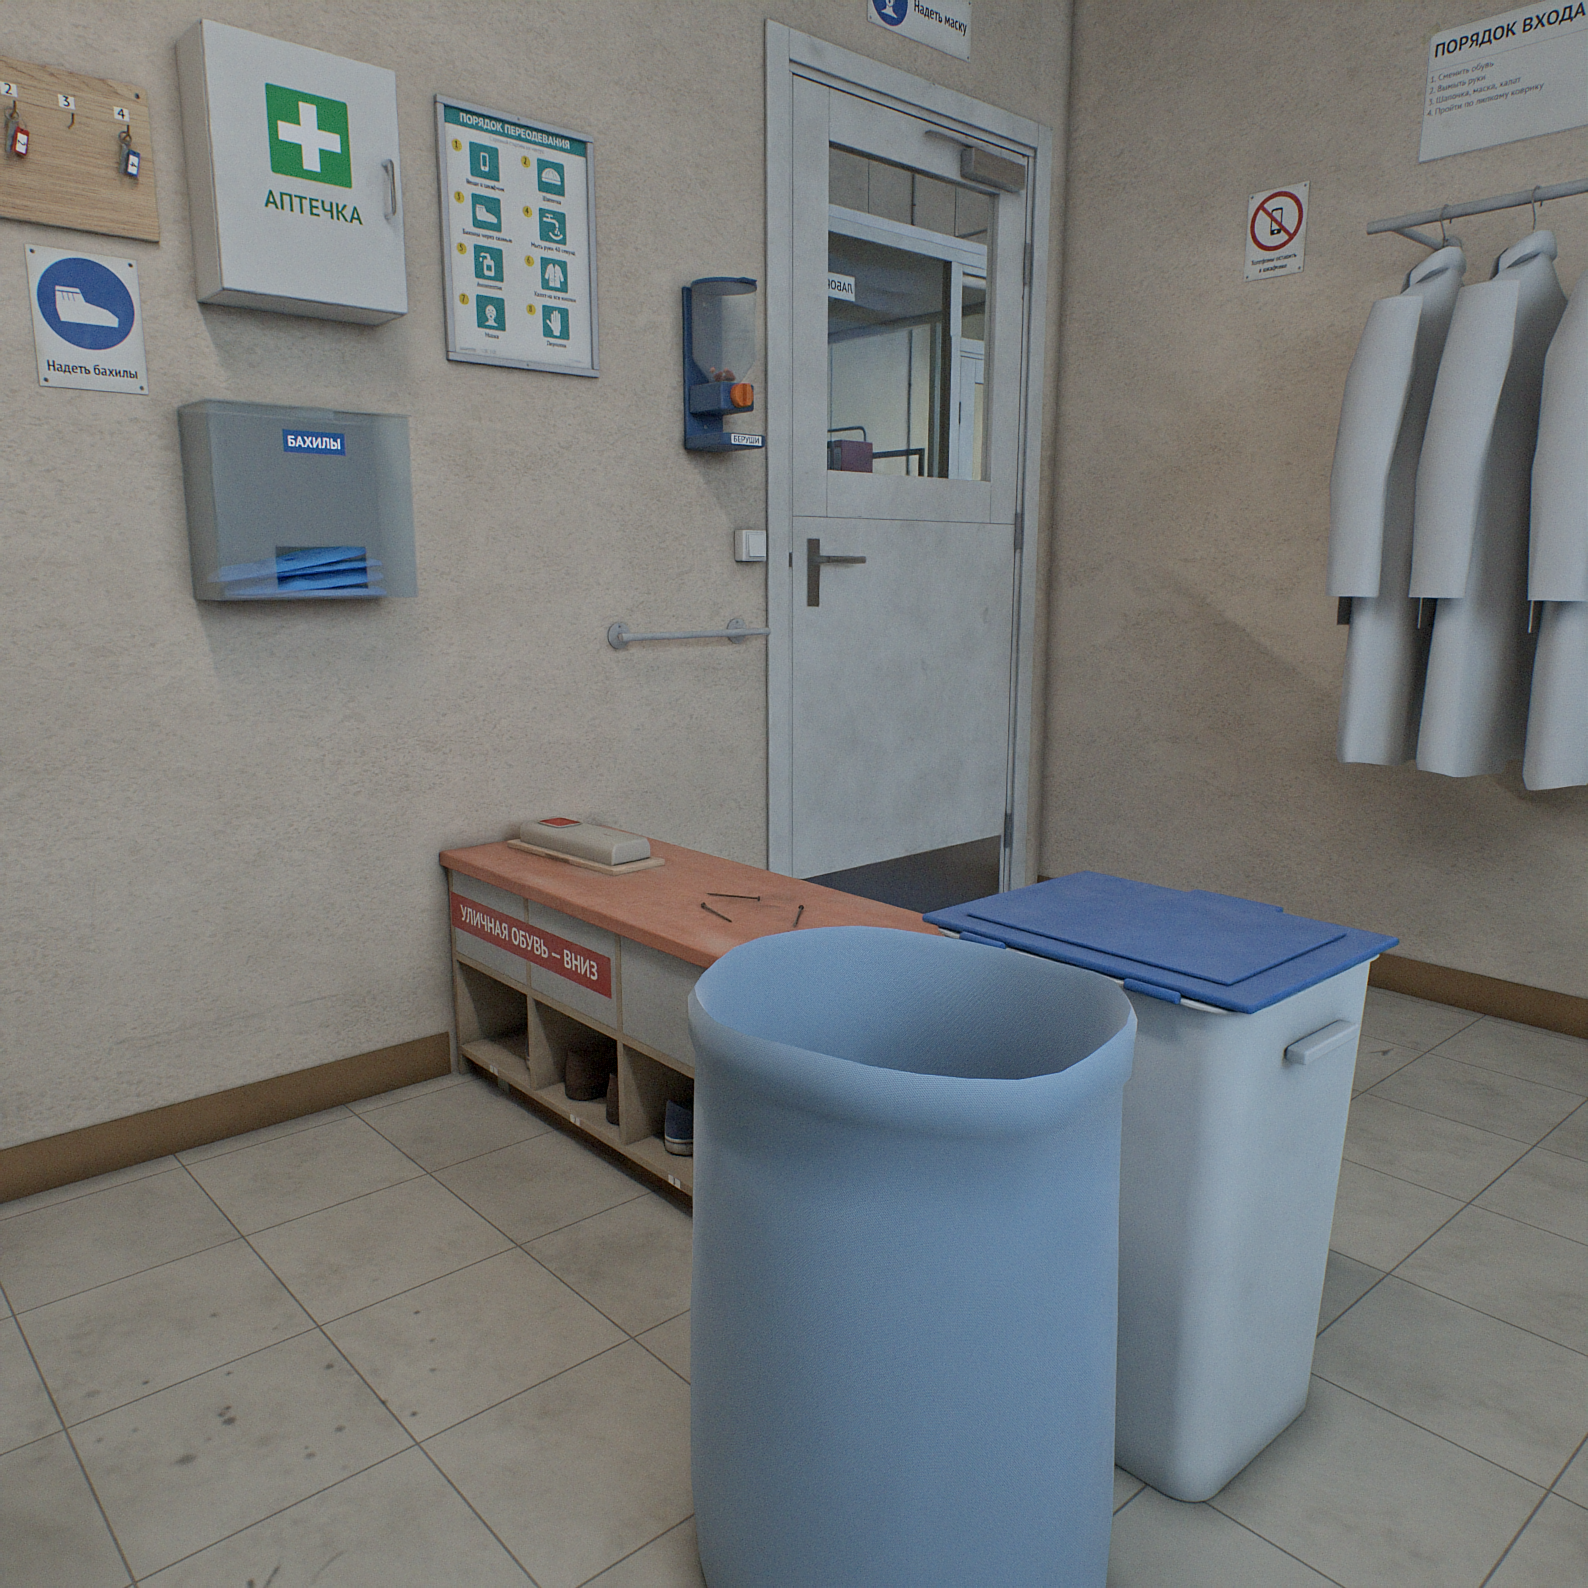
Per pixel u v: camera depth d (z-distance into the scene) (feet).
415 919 7.800
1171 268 10.340
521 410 7.795
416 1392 4.973
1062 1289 3.295
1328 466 9.571
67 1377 5.063
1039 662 11.716
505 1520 4.306
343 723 7.314
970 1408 3.261
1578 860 8.617
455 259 7.351
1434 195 8.776
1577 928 8.675
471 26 7.240
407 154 7.097
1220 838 10.655
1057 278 11.101
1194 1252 4.164
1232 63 9.741
